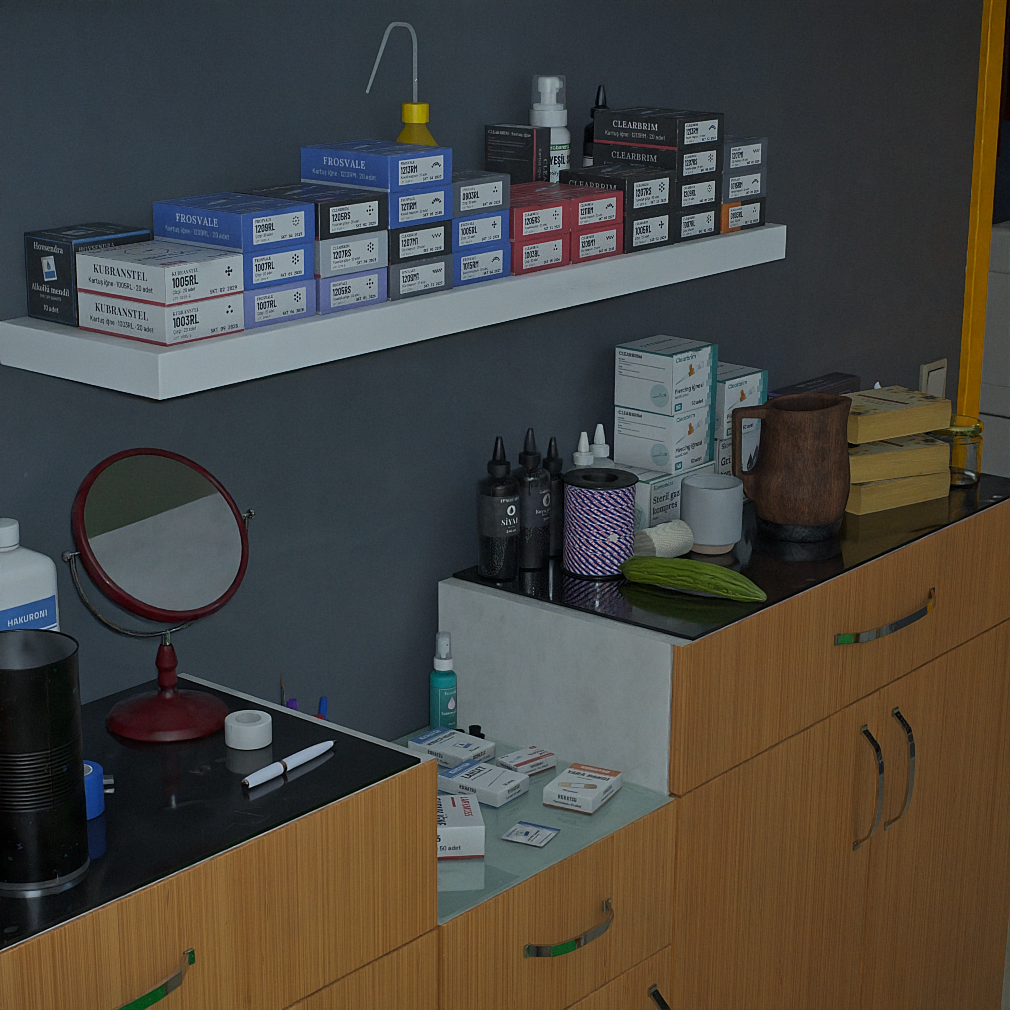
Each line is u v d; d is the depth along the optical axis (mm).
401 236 2184
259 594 2433
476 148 2584
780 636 2578
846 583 2682
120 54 2133
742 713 2541
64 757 1790
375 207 2146
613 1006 2436
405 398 2567
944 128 3487
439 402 2618
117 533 2085
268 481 2411
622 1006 2452
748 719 2554
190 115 2220
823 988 2840
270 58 2293
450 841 2286
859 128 3276
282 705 2330
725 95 2977
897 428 2922
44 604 2034
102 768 1955
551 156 2596
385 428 2549
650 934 2470
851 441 2896
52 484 2167
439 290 2245
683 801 2473
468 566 2721
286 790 2008
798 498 2763
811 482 2759
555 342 2777
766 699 2579
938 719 2961
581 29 2700
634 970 2457
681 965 2539
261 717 2120
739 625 2498
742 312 3113
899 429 2925
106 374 1985
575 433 2848
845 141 3251
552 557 2719
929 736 2949
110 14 2114
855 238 3327
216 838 1905
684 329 3004
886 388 3036
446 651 2609
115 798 1987
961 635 2969
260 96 2292
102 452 2211
